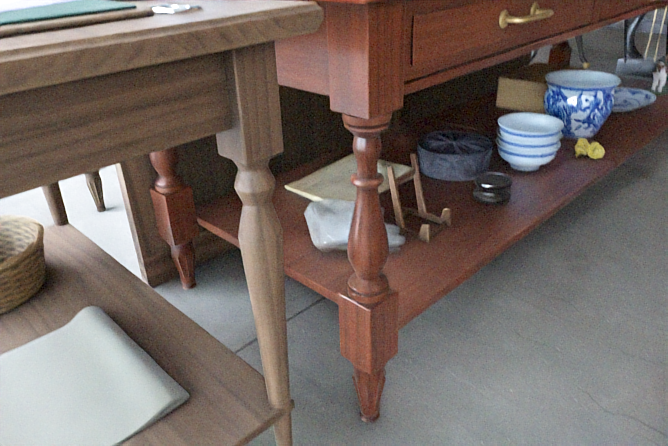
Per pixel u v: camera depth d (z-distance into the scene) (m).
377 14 0.653
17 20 0.431
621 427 0.975
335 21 0.682
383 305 0.865
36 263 1.037
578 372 1.097
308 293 1.373
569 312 1.266
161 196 1.257
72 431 0.755
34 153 0.447
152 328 0.957
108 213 1.820
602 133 1.733
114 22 0.473
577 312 1.265
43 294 1.063
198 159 1.408
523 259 1.472
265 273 0.666
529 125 1.549
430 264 1.103
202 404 0.797
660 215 1.658
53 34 0.425
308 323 1.268
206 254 1.510
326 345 1.199
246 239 0.647
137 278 1.100
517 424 0.990
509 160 1.481
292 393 1.078
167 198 1.252
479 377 1.096
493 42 0.880
